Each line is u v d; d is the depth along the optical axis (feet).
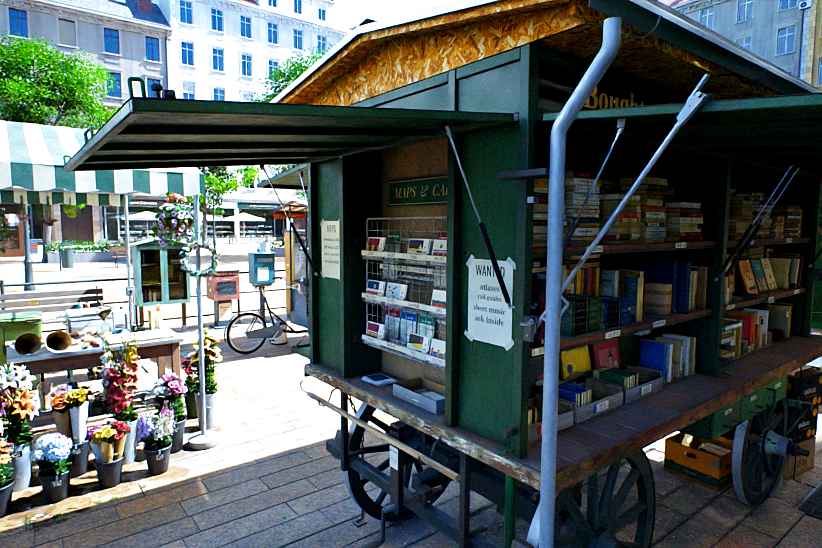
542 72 5.372
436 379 7.766
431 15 5.577
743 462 10.434
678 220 7.956
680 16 4.966
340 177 8.221
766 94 7.289
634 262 8.858
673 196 8.880
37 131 14.765
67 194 20.450
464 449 6.100
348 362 8.484
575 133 7.555
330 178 8.723
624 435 6.211
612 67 5.991
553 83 5.496
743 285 10.204
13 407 11.588
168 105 3.270
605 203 6.891
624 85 6.295
